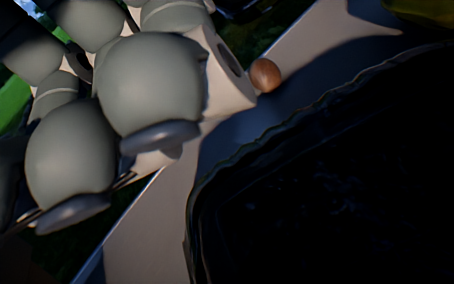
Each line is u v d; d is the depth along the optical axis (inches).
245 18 60.14
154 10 3.34
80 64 4.68
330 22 10.45
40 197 2.10
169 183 10.78
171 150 2.88
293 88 9.52
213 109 2.46
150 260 9.38
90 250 51.88
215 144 10.30
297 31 11.29
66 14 4.08
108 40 4.20
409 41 8.14
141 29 3.48
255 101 2.52
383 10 9.36
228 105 2.40
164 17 3.09
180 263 8.54
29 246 9.68
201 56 2.18
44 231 2.02
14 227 2.70
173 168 11.13
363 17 9.66
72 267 52.99
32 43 4.31
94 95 3.55
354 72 8.50
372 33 9.02
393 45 8.34
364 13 9.75
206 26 2.85
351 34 9.49
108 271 10.49
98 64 3.96
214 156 9.98
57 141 2.13
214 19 76.34
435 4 6.63
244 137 9.58
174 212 9.77
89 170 2.06
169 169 11.27
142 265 9.50
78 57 4.80
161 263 9.01
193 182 9.94
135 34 2.05
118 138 2.41
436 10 6.64
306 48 10.34
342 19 10.18
